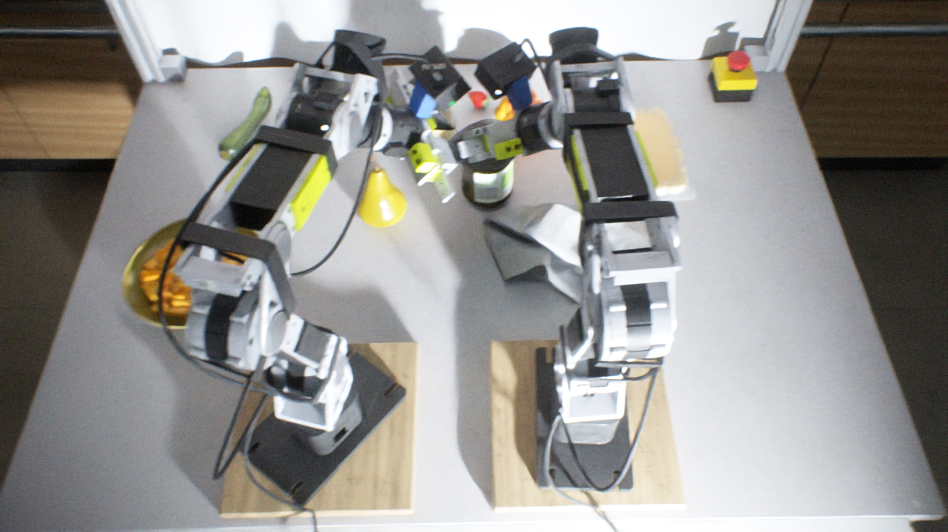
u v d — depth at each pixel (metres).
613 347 0.717
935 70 2.100
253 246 0.687
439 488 1.040
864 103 2.198
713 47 1.532
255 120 1.419
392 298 1.218
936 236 2.357
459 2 1.442
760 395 1.116
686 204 1.324
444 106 0.944
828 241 1.275
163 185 1.358
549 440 0.962
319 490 1.022
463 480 1.047
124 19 1.402
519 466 1.039
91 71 2.118
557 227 1.246
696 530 1.009
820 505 1.023
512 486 1.023
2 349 2.157
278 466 1.032
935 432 1.993
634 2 1.451
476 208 1.322
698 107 1.461
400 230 1.296
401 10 1.467
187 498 1.036
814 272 1.240
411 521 1.015
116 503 1.033
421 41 1.528
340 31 0.868
